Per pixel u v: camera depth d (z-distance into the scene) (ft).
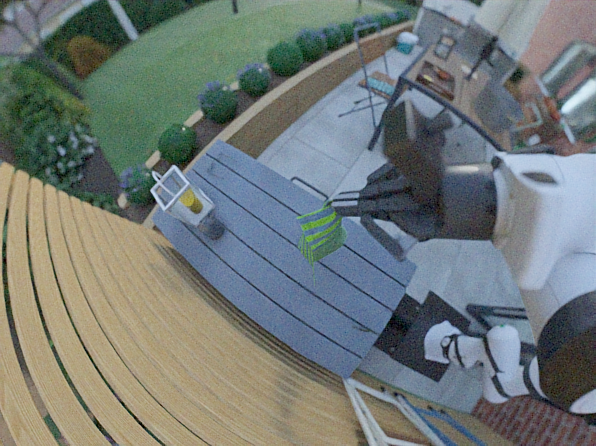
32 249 0.425
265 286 2.101
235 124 3.443
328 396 1.683
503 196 0.295
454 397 2.841
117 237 1.614
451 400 2.822
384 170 0.618
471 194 0.340
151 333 1.021
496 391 0.717
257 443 0.672
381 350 3.371
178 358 0.986
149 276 1.618
